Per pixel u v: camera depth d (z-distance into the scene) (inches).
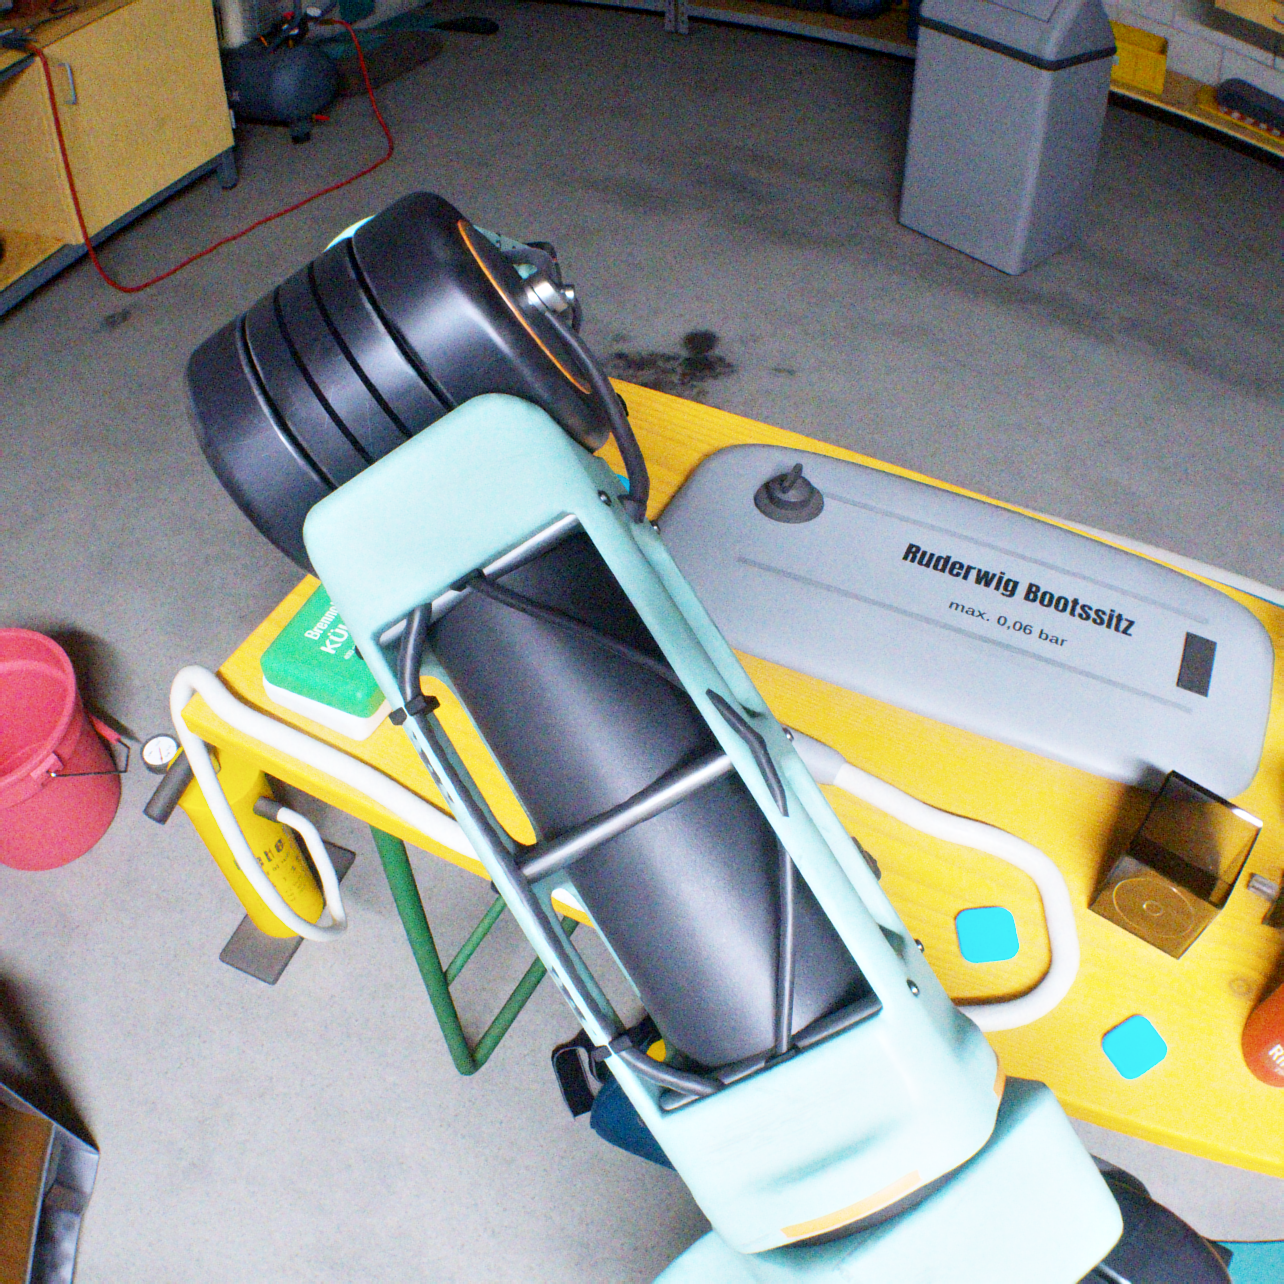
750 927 12.34
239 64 114.94
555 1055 55.89
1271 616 35.24
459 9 157.35
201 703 33.42
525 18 152.51
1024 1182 11.42
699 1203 12.01
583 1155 52.91
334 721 31.99
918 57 92.67
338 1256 49.02
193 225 112.06
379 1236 49.86
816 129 123.56
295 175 118.32
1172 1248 11.64
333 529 13.16
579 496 12.64
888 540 35.61
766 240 105.84
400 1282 48.25
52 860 62.11
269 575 78.14
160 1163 51.69
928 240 106.55
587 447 14.21
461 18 148.13
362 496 13.09
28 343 99.26
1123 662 32.34
